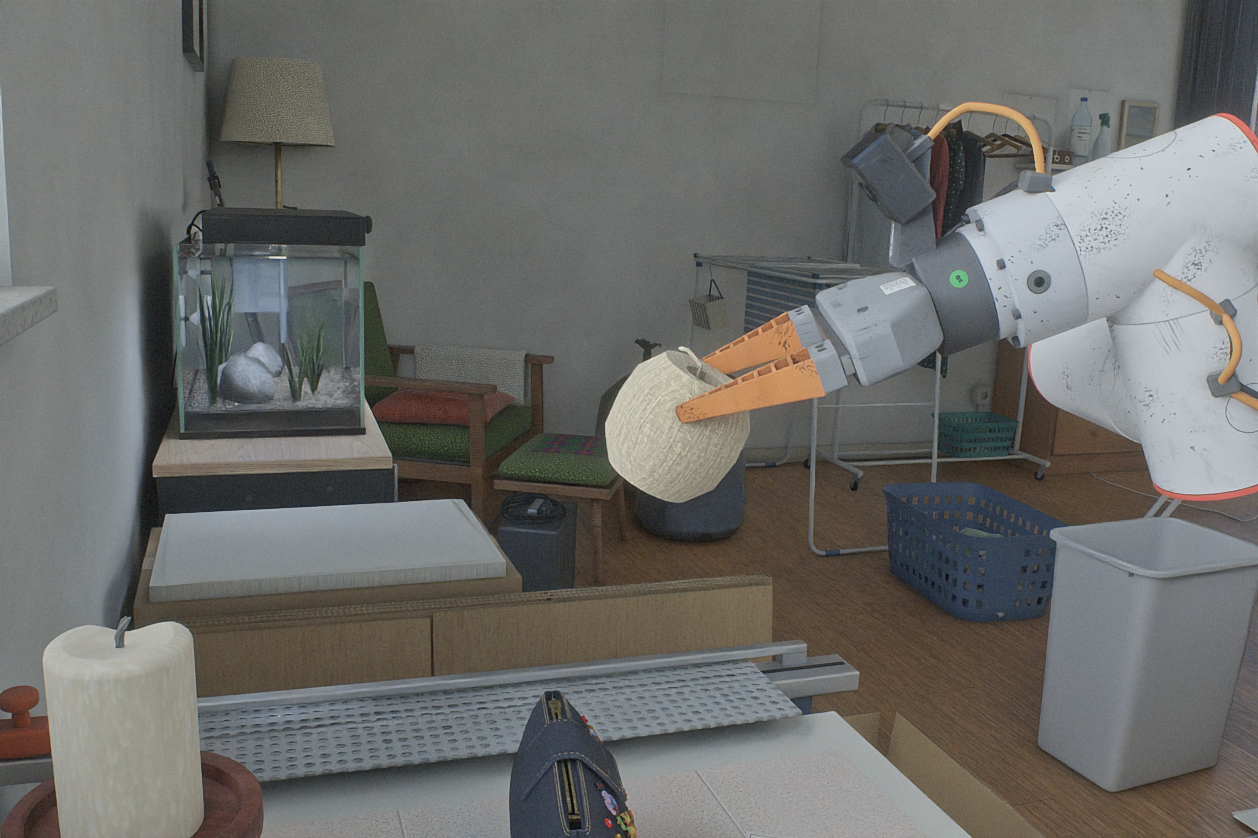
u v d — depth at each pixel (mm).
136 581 1557
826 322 593
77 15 1152
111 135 1408
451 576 1389
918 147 545
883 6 4576
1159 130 5179
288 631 1273
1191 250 514
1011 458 4785
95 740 276
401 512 1599
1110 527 2342
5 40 827
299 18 3857
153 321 1890
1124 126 5075
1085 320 543
